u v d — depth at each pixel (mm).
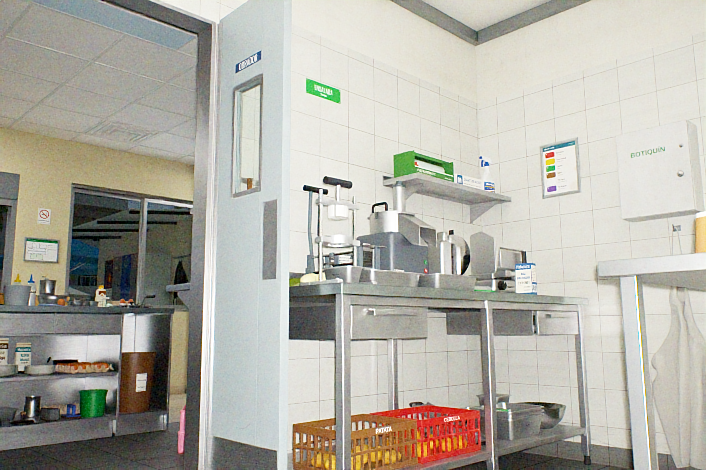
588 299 3491
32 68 4772
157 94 5317
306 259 2969
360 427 3088
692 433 2936
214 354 2502
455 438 2734
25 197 6216
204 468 2453
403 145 3583
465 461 2576
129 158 7036
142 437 4277
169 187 7344
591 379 3431
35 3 3769
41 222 6290
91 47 4425
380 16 3577
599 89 3574
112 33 4219
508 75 4037
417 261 2915
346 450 2119
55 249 6353
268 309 2265
